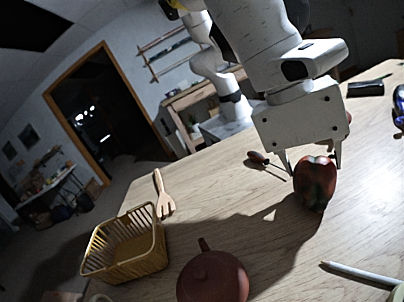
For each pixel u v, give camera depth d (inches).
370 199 6.13
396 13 27.30
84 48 82.30
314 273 5.62
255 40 6.10
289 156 13.54
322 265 5.66
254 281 7.11
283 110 7.33
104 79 187.81
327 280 4.97
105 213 87.04
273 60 5.81
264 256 7.99
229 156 19.27
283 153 9.28
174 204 16.48
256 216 10.64
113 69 169.83
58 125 104.59
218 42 8.76
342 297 3.97
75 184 126.24
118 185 113.90
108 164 188.67
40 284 55.30
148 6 71.28
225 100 29.96
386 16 33.22
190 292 6.43
